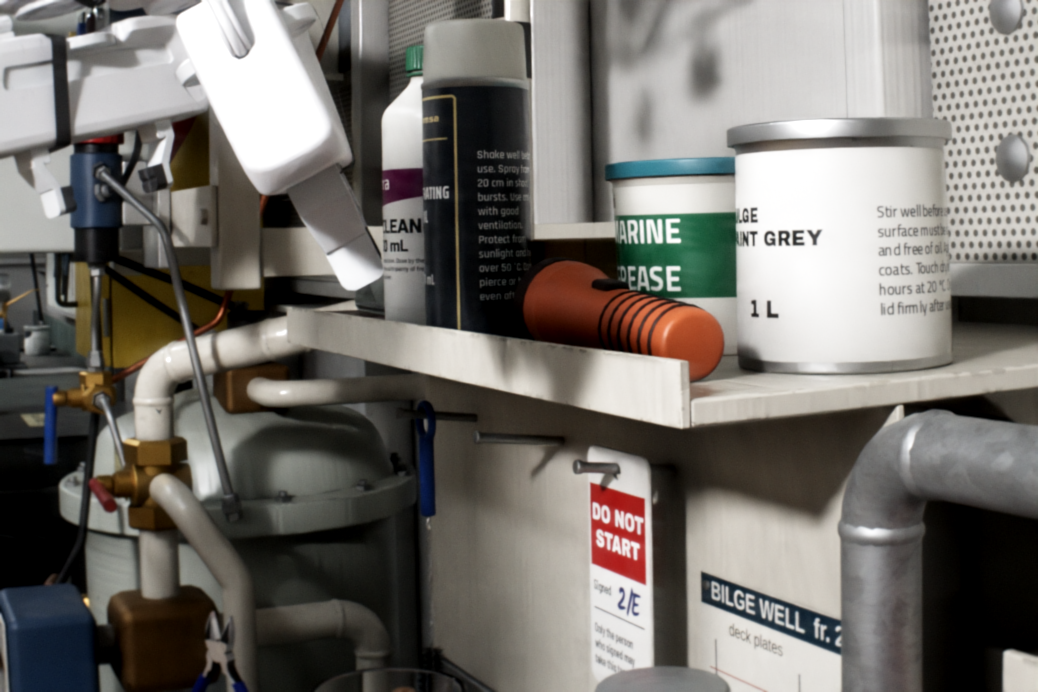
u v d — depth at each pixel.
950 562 0.976
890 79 0.974
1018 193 0.904
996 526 0.956
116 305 2.197
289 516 1.361
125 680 1.148
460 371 0.787
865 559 0.567
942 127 0.686
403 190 0.917
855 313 0.661
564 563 0.927
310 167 0.497
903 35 0.982
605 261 0.908
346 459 1.451
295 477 1.400
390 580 1.503
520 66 0.866
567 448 0.924
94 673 1.114
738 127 0.700
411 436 1.949
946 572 0.974
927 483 0.535
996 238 0.922
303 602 1.388
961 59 0.953
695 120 1.312
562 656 0.929
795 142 0.675
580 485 0.907
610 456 0.796
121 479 1.184
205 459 1.380
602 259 0.908
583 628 0.902
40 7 0.927
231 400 1.437
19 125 0.890
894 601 0.564
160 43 1.001
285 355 1.166
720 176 0.777
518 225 0.854
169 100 0.994
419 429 1.045
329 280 2.195
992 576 0.958
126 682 1.148
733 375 0.675
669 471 0.802
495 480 1.026
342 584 1.420
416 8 1.866
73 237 1.354
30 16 0.948
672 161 0.780
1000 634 0.948
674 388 0.585
